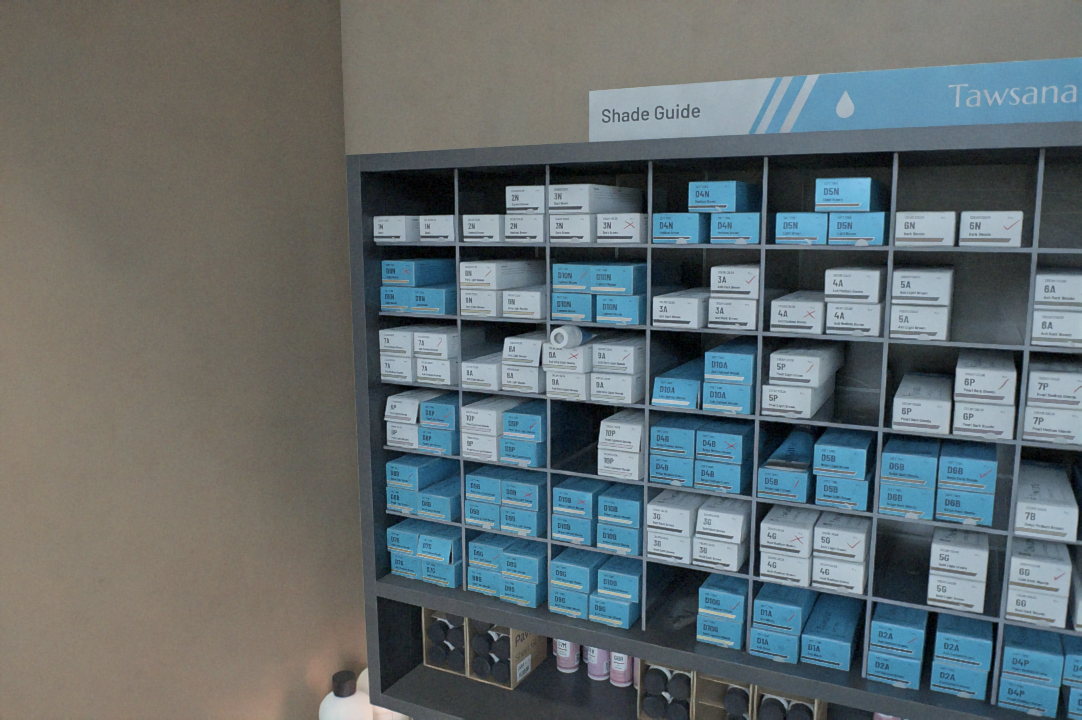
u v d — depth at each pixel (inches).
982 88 29.64
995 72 29.38
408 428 44.21
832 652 35.82
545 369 39.04
